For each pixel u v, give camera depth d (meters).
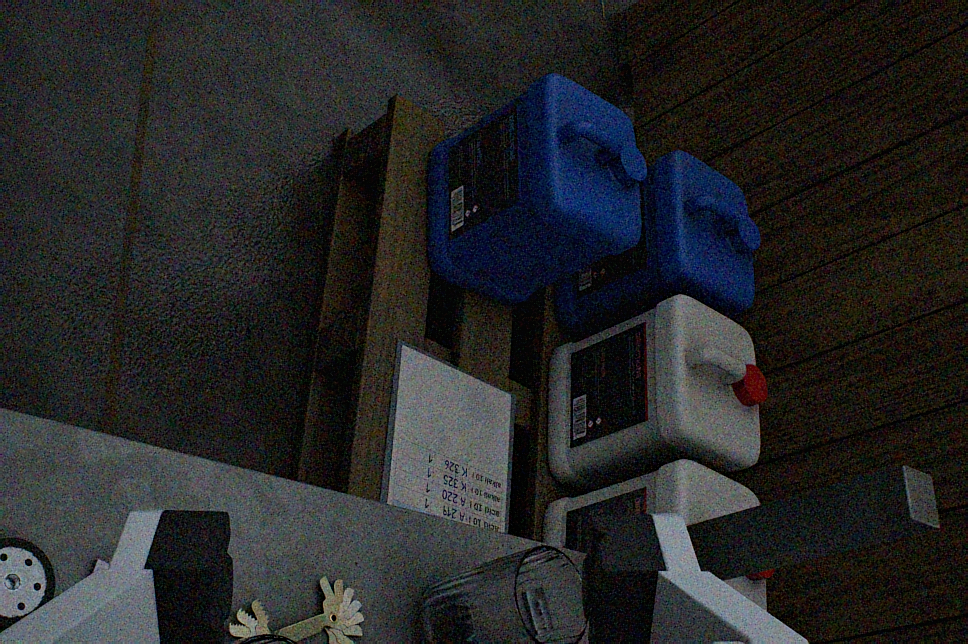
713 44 2.438
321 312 1.829
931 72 2.045
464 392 1.800
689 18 2.509
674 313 1.784
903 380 1.933
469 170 1.815
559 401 1.901
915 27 2.093
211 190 1.782
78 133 1.656
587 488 1.894
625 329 1.853
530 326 2.181
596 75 2.574
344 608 0.777
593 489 1.897
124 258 1.646
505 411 1.848
